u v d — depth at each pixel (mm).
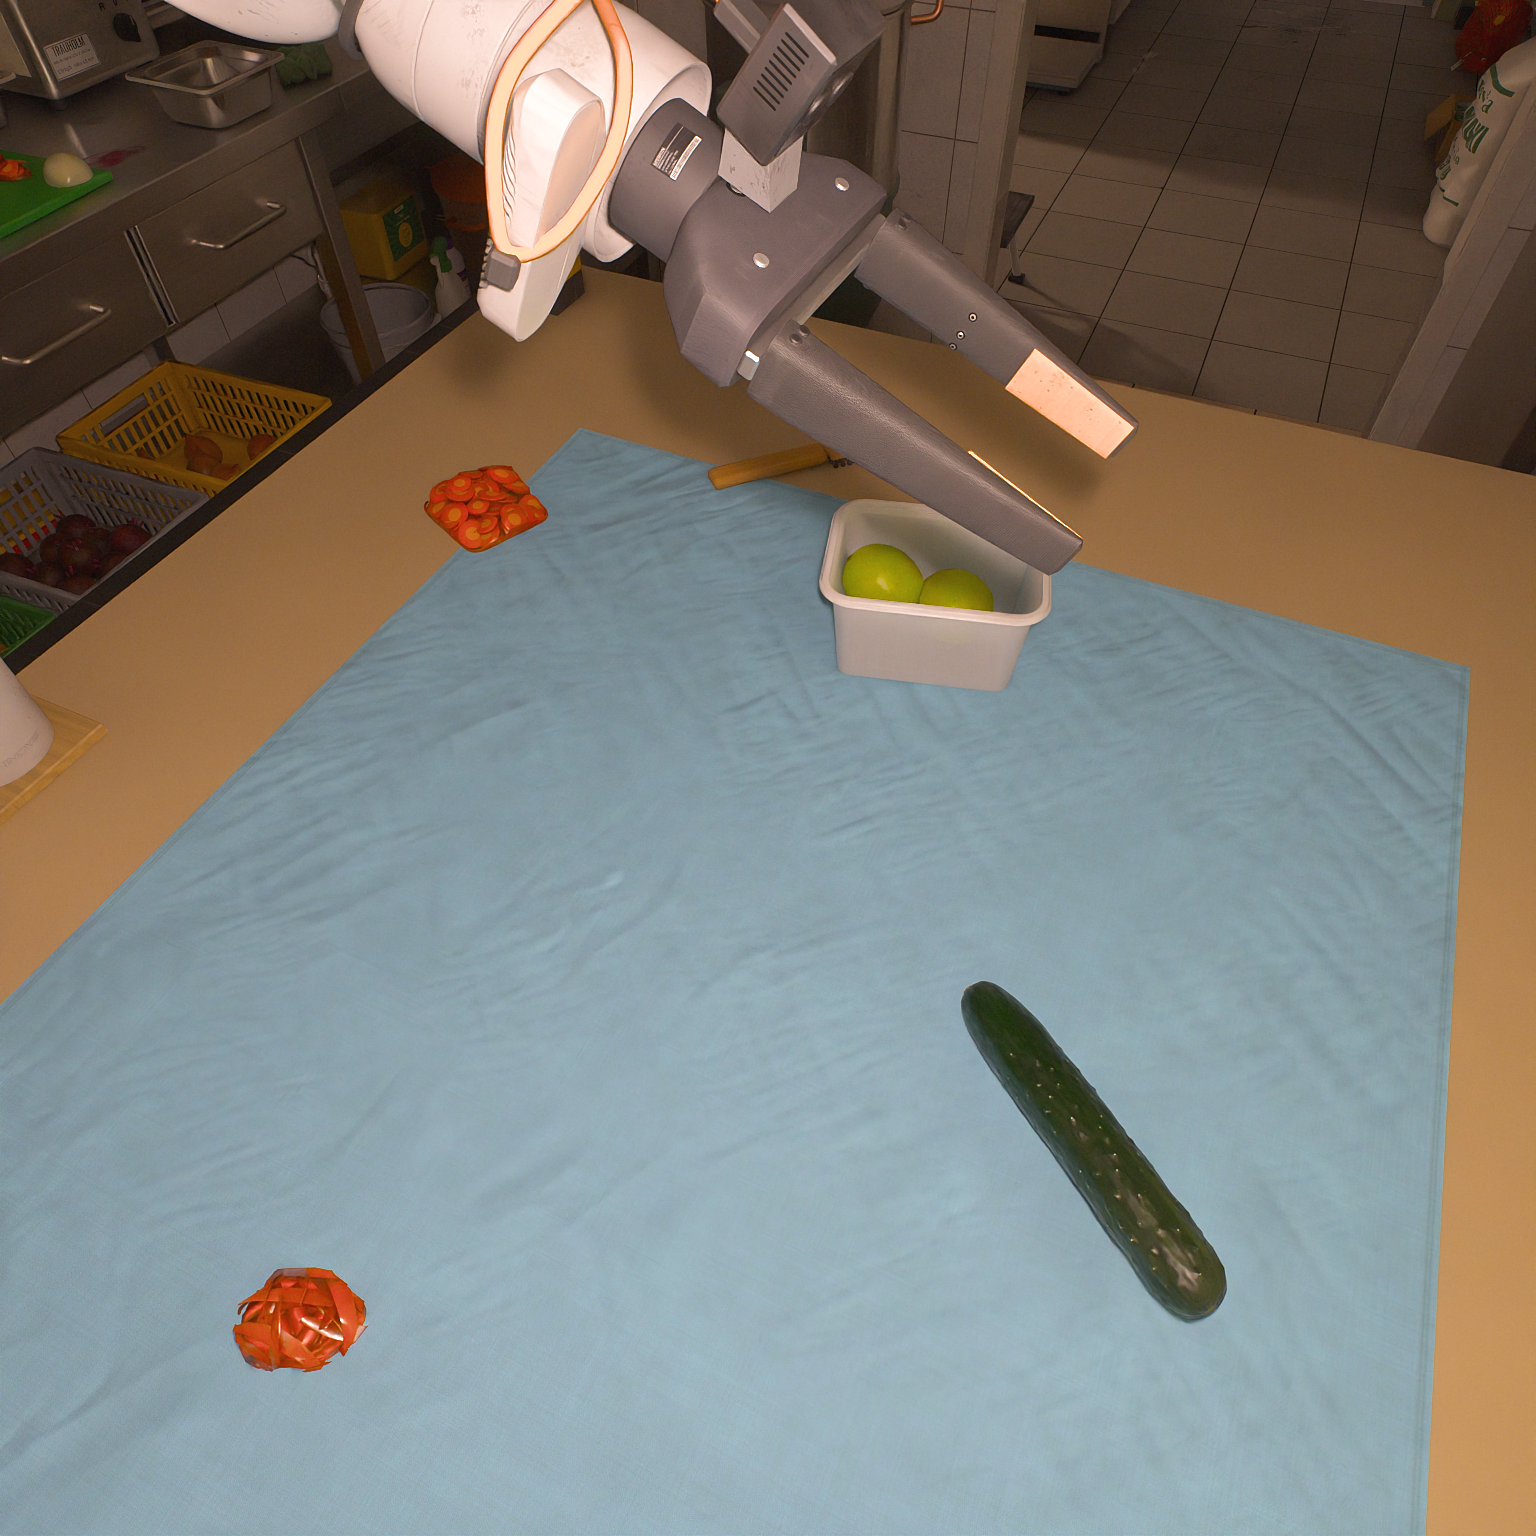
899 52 2005
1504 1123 693
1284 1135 687
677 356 1302
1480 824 846
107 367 1558
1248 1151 681
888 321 2822
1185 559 1054
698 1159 679
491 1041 731
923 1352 609
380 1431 585
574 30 354
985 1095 705
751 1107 700
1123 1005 746
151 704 935
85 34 1668
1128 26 4590
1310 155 3716
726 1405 592
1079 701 931
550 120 318
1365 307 3041
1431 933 782
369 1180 671
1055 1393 595
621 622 998
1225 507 1107
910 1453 578
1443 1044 727
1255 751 894
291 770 885
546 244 349
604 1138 688
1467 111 3161
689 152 369
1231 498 1116
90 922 793
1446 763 885
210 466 2090
